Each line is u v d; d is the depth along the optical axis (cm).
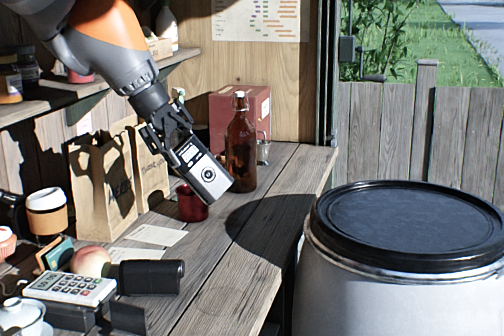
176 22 201.9
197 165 115.9
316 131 205.4
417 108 269.7
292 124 210.2
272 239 134.4
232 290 112.8
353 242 110.1
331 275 114.3
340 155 285.1
